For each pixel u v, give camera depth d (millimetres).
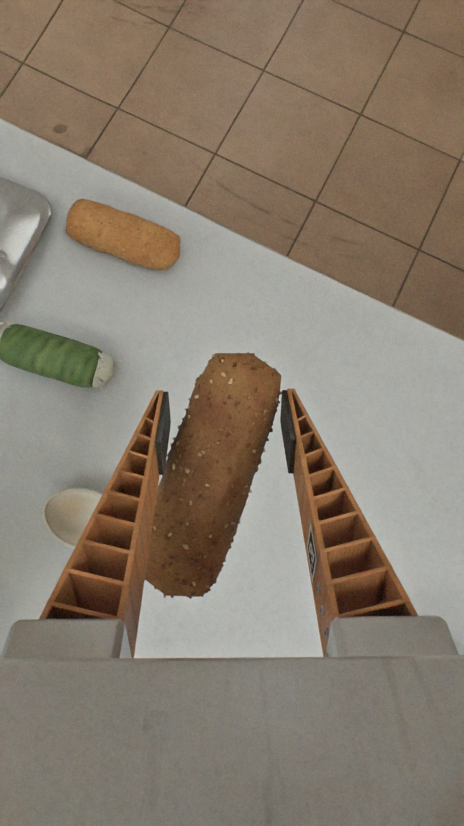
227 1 1623
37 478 430
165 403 203
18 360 426
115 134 1520
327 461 173
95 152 1507
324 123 1544
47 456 433
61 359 422
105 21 1598
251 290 467
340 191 1501
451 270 1459
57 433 437
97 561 148
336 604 127
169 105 1544
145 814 81
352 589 136
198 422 198
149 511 169
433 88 1578
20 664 100
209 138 1525
